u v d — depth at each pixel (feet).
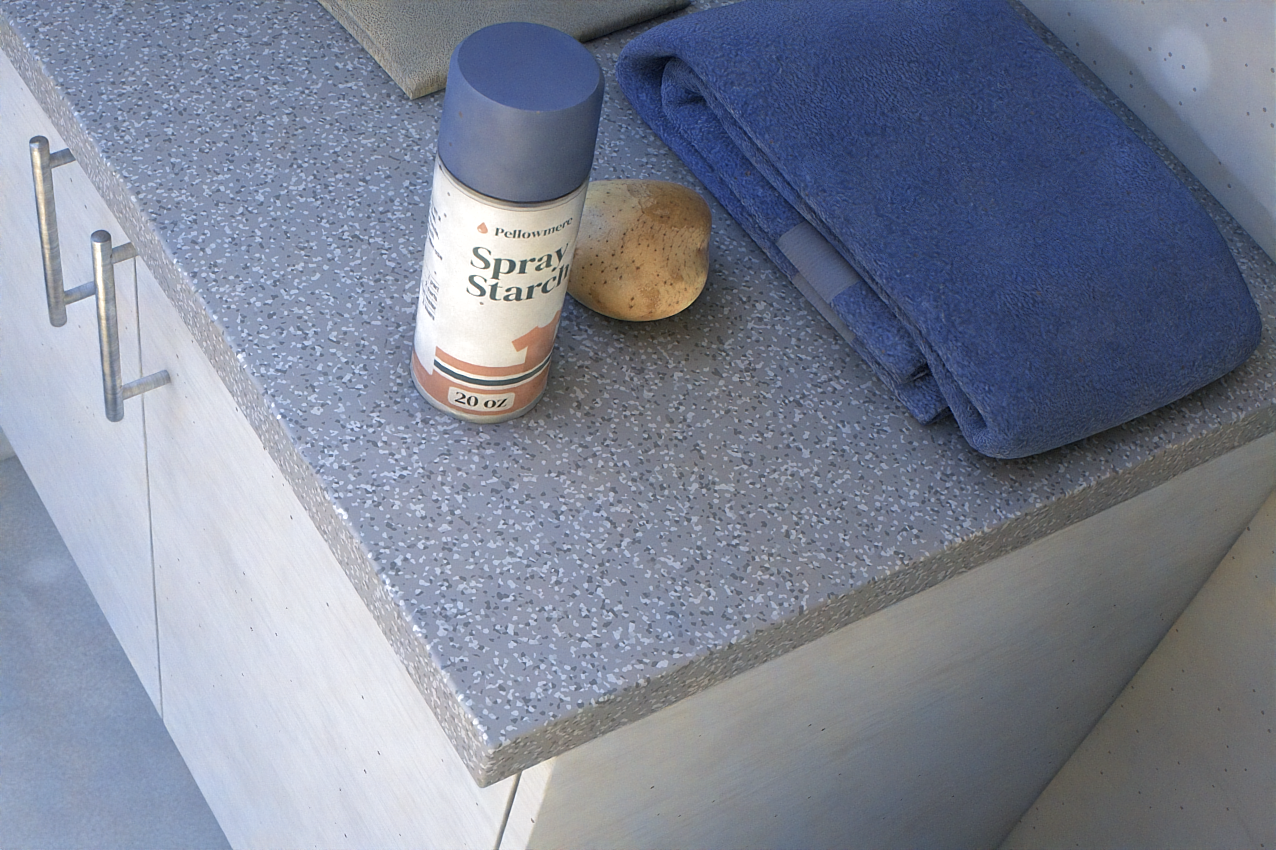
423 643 2.682
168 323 3.668
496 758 2.638
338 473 2.810
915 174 2.879
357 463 2.818
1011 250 2.795
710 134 3.032
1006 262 2.780
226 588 4.133
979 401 2.715
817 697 3.069
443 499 2.789
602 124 3.160
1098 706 4.108
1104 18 3.194
